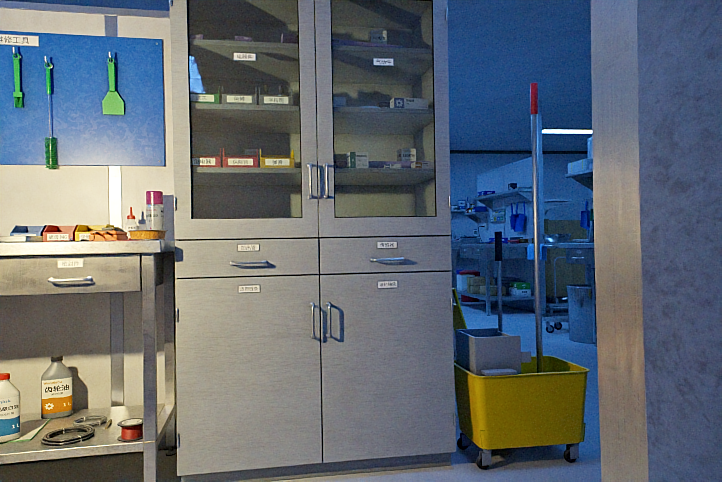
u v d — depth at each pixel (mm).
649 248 371
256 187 2509
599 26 494
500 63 5280
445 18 2185
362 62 2286
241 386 2042
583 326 4775
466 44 4755
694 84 335
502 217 7627
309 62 2096
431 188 2382
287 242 2075
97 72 2408
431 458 2196
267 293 2061
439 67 2179
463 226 10201
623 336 468
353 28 2589
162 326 2451
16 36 2358
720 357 320
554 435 2192
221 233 2037
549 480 2067
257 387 2051
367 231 2125
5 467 2315
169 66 2469
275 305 2065
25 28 2378
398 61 2283
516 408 2159
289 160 2115
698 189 332
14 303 2358
